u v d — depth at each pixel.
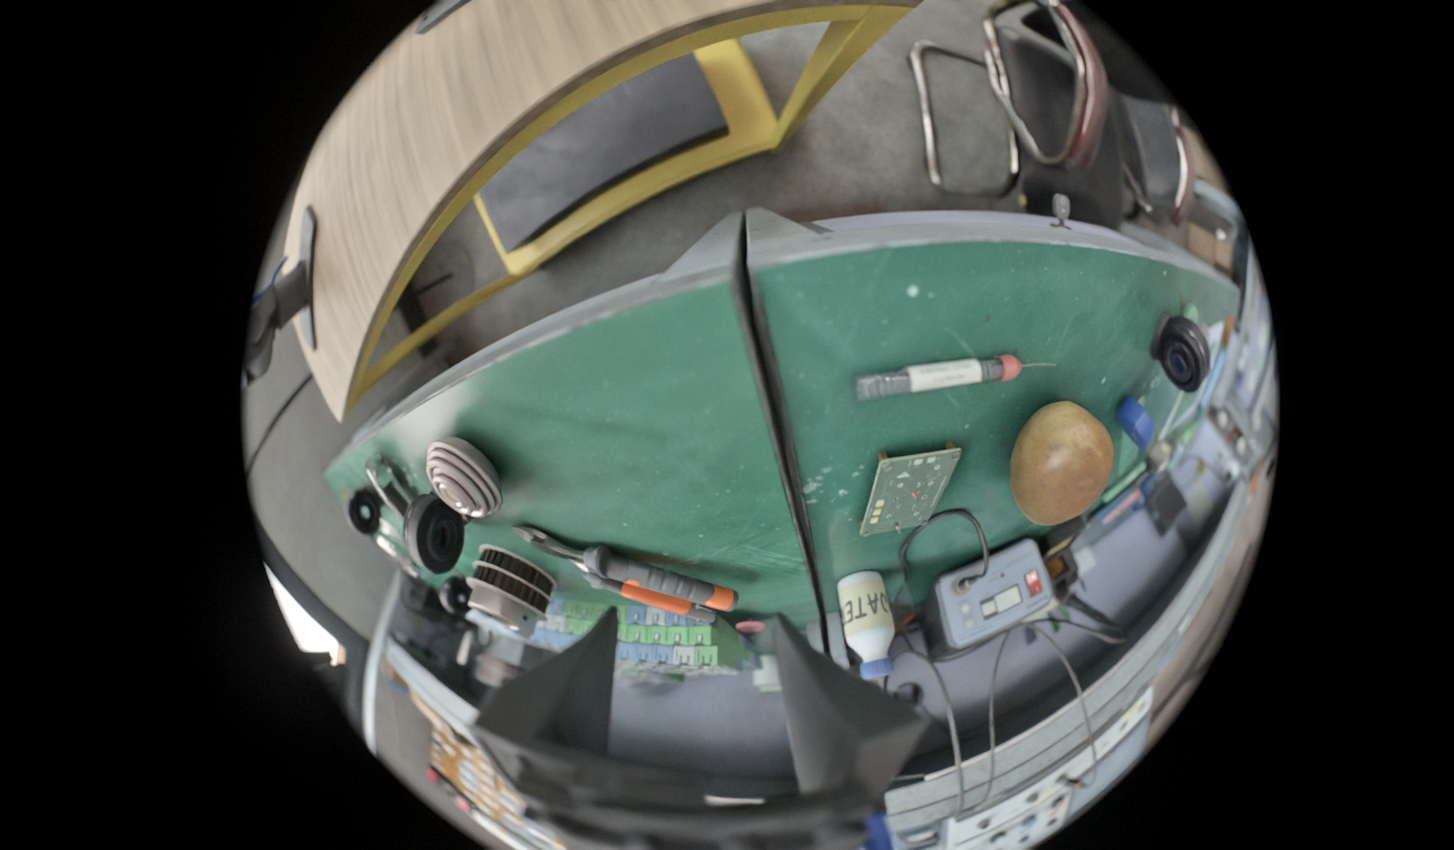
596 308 0.124
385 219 0.080
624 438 0.148
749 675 0.555
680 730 0.450
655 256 0.816
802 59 0.482
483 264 0.737
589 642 0.078
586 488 0.171
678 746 0.415
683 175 0.586
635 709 0.494
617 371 0.126
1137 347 0.132
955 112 0.536
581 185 0.481
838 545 0.239
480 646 0.485
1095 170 0.267
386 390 0.597
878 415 0.159
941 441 0.174
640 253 0.806
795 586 0.265
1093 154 0.157
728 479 0.168
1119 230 0.350
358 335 0.121
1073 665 0.297
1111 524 0.422
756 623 0.305
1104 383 0.153
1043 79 0.179
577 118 0.386
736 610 0.304
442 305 0.784
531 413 0.136
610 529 0.198
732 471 0.164
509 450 0.151
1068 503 0.123
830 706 0.061
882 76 0.498
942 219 0.196
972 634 0.238
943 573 0.316
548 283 0.821
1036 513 0.140
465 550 0.252
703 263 0.140
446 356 0.914
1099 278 0.105
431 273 0.697
